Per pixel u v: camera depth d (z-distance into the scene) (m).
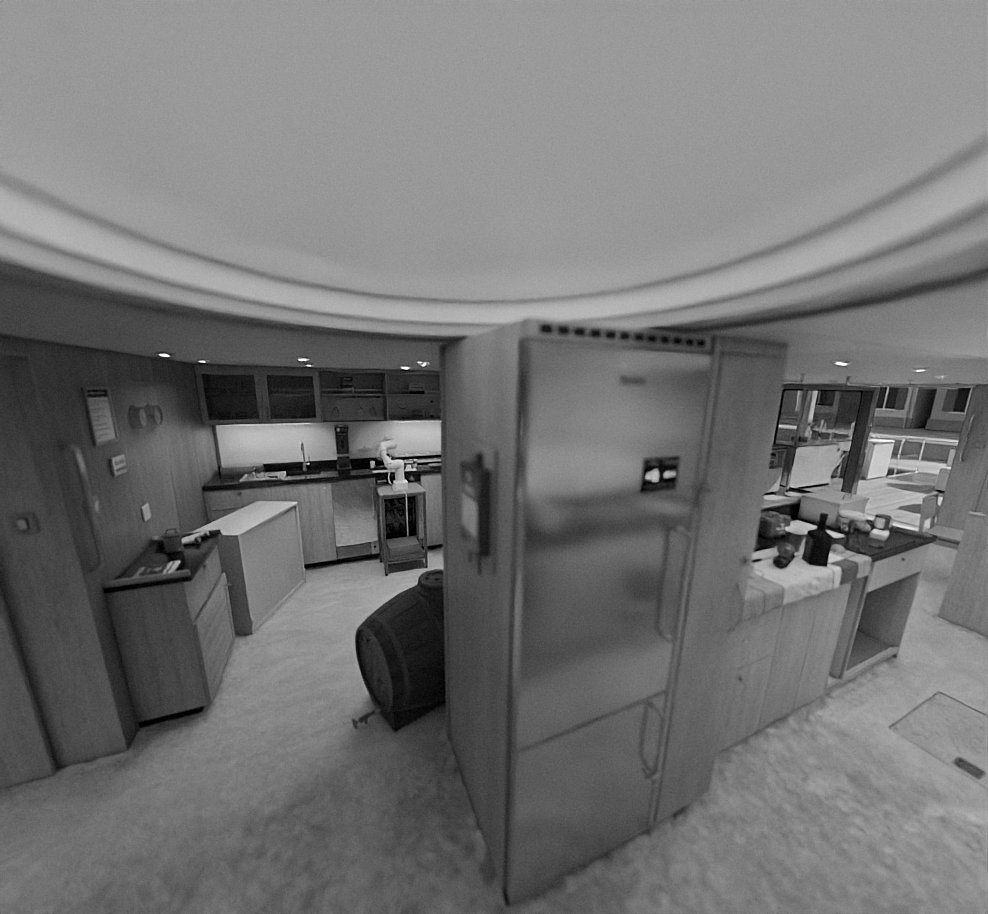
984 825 1.531
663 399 1.046
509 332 0.941
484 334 1.091
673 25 0.287
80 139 0.432
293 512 3.240
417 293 1.157
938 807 1.603
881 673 2.392
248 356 2.244
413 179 0.515
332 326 1.132
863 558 1.987
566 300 1.168
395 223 0.658
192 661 1.955
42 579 1.548
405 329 1.243
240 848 1.437
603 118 0.391
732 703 1.757
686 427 1.104
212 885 1.324
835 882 1.353
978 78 0.323
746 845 1.469
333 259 0.852
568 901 1.302
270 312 1.001
